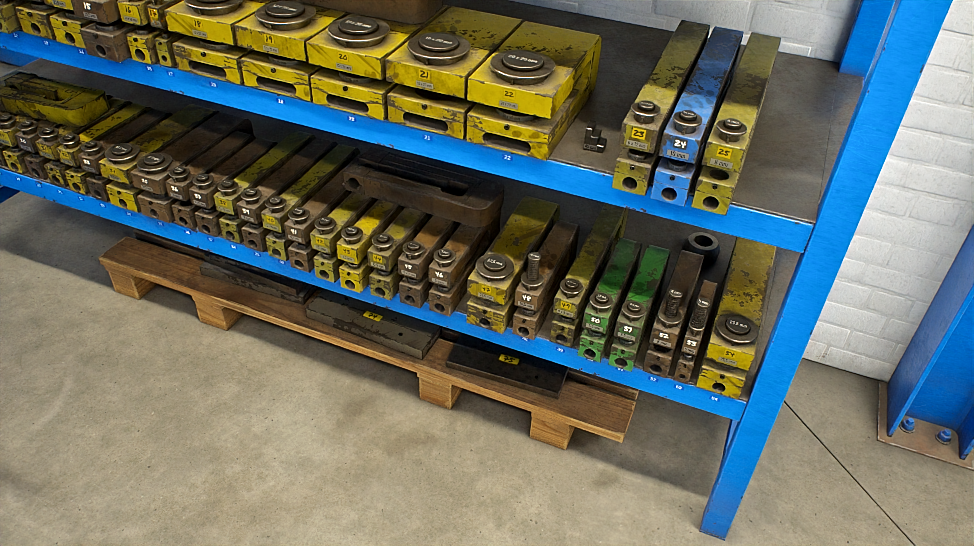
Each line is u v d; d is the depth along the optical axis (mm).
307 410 2056
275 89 1537
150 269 2263
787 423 2083
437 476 1911
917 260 1962
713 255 1851
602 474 1934
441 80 1365
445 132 1427
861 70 1689
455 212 1733
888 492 1924
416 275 1649
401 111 1438
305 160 1926
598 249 1691
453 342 2117
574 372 2010
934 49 1670
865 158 1161
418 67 1368
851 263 2036
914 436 2058
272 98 1557
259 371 2157
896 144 1816
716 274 1838
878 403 2144
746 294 1593
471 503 1856
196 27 1512
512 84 1323
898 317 2079
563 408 1915
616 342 1569
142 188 1874
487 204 1719
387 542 1769
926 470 1980
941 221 1881
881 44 1086
